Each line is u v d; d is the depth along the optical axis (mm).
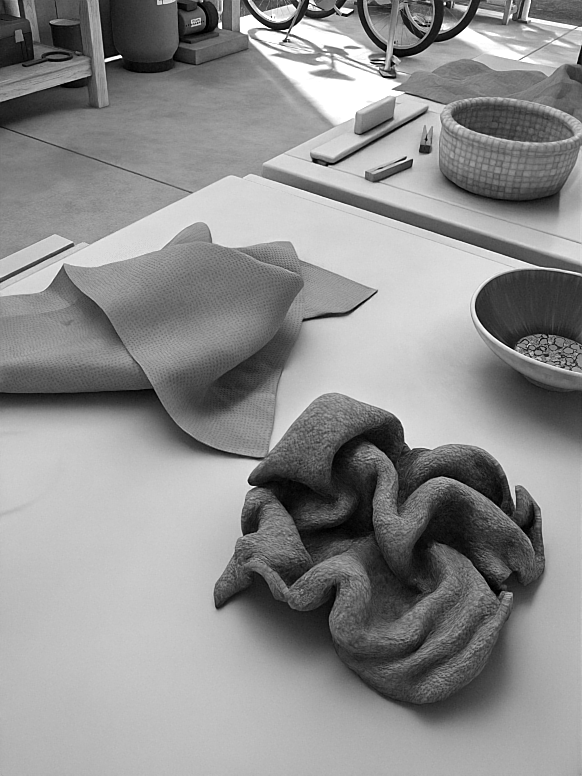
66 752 291
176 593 353
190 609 346
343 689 318
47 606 344
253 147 3361
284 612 348
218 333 459
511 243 722
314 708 311
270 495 363
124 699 310
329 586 320
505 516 356
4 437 432
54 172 3038
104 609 344
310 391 480
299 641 336
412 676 312
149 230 647
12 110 3609
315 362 505
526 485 421
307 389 481
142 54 4102
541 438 454
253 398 468
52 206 2787
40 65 3396
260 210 689
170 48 4152
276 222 671
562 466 435
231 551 374
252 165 3192
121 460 422
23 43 3382
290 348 514
